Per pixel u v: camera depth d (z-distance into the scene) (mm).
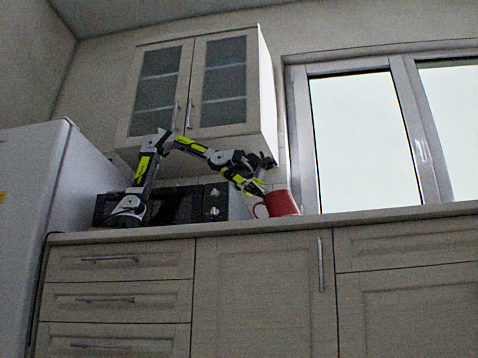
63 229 1661
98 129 2575
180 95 2116
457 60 2447
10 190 1629
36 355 1336
